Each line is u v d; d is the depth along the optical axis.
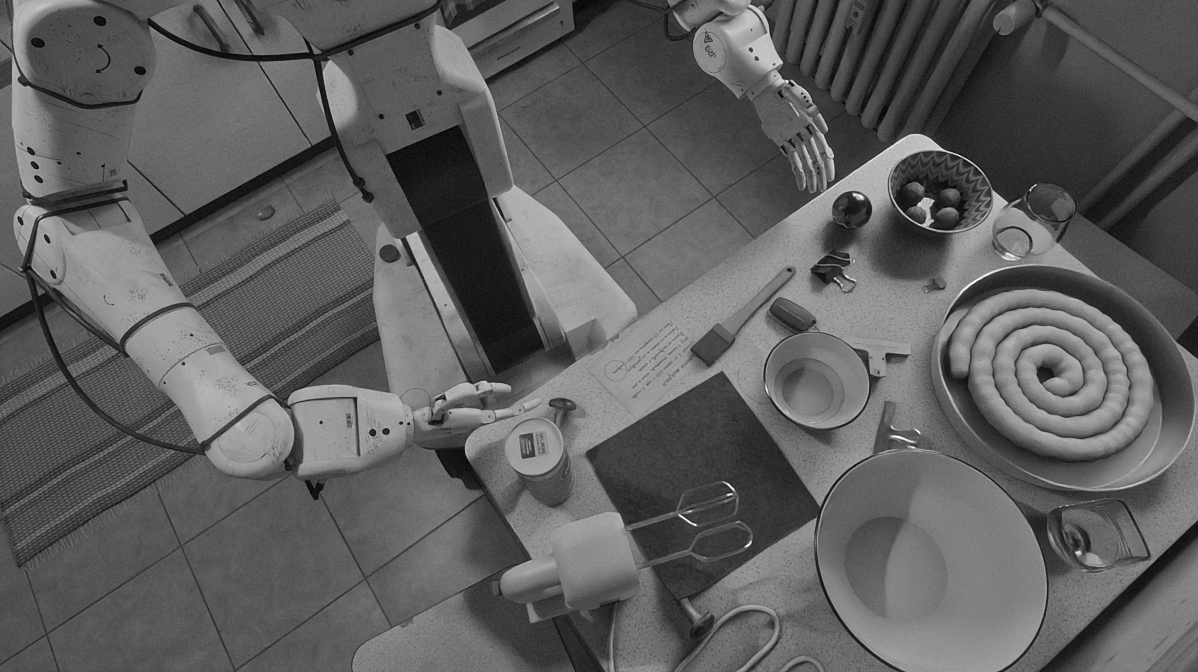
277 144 1.940
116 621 1.592
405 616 1.565
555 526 0.899
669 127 2.107
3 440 1.785
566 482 0.852
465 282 1.139
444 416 0.806
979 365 0.922
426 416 0.793
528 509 0.910
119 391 1.826
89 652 1.567
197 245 2.014
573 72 2.219
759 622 0.840
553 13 2.075
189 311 0.751
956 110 1.792
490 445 0.948
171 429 1.775
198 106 1.717
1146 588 0.849
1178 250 1.511
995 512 0.805
